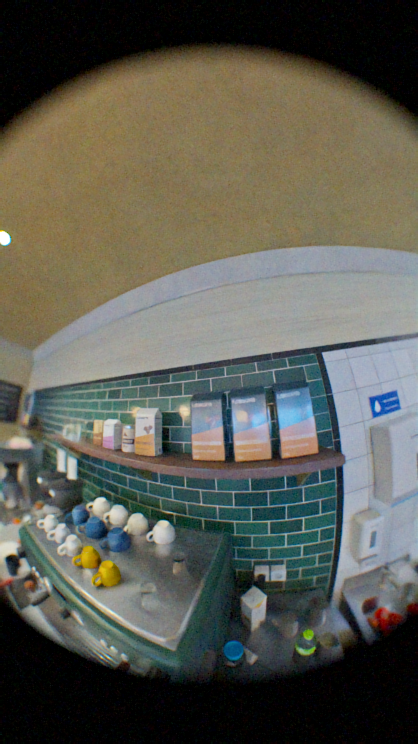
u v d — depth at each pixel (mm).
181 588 164
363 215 452
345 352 597
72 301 982
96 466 721
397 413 424
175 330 901
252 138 252
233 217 614
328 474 451
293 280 814
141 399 794
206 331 838
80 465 753
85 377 1019
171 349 859
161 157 311
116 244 667
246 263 854
